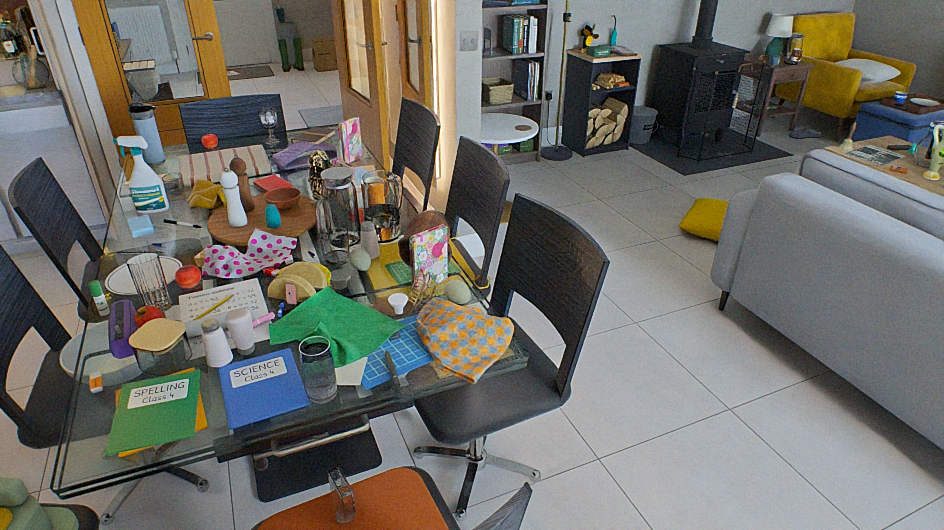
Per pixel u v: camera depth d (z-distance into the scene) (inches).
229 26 271.30
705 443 83.26
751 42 200.90
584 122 174.01
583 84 170.44
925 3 189.39
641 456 81.33
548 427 85.95
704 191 157.40
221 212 76.71
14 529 46.37
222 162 95.14
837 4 208.13
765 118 212.85
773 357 99.22
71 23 123.93
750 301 100.14
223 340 52.36
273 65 282.49
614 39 175.81
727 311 110.60
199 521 72.36
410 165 109.70
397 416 87.77
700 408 89.13
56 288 116.82
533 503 74.90
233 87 248.06
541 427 85.95
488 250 80.53
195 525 71.87
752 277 98.58
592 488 76.84
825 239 84.23
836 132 191.28
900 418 79.51
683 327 106.40
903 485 76.71
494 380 68.01
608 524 72.28
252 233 69.91
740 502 74.84
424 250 61.54
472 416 63.19
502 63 167.48
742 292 101.43
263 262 67.86
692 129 171.60
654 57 188.14
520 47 156.91
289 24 272.63
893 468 79.12
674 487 76.90
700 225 131.50
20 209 69.36
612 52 169.42
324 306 61.10
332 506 52.51
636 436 84.44
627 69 175.52
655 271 122.75
